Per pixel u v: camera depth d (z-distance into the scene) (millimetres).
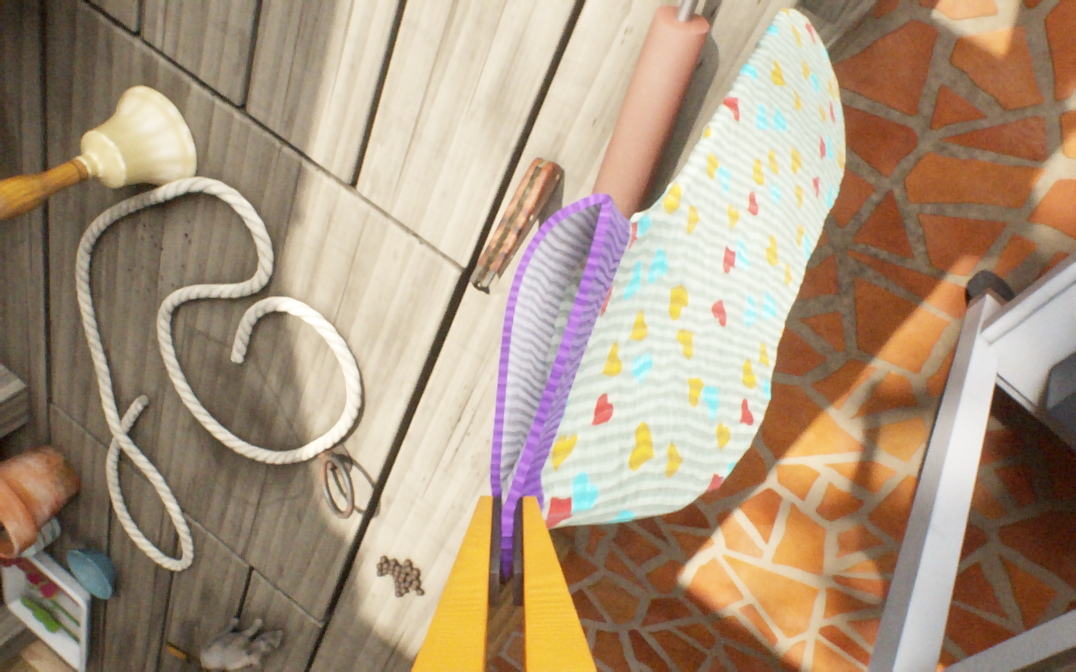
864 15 1120
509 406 203
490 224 587
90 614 1251
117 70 682
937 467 939
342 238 647
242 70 616
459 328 631
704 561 1866
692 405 263
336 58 570
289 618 970
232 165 668
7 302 947
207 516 953
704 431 267
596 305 213
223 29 606
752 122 322
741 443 285
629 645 2119
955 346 1379
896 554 1617
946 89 1214
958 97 1211
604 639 2154
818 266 1428
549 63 499
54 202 812
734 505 1753
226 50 614
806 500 1661
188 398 840
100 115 718
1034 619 1539
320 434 777
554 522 213
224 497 915
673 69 426
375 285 653
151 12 633
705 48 450
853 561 1674
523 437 214
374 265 644
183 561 1008
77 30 683
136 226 766
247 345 768
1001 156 1221
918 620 765
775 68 349
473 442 681
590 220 212
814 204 366
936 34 1188
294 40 580
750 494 1720
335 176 630
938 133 1247
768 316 315
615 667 2184
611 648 2157
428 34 527
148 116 662
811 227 363
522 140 538
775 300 323
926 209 1304
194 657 1152
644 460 241
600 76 485
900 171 1297
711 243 287
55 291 887
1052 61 1138
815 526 1678
